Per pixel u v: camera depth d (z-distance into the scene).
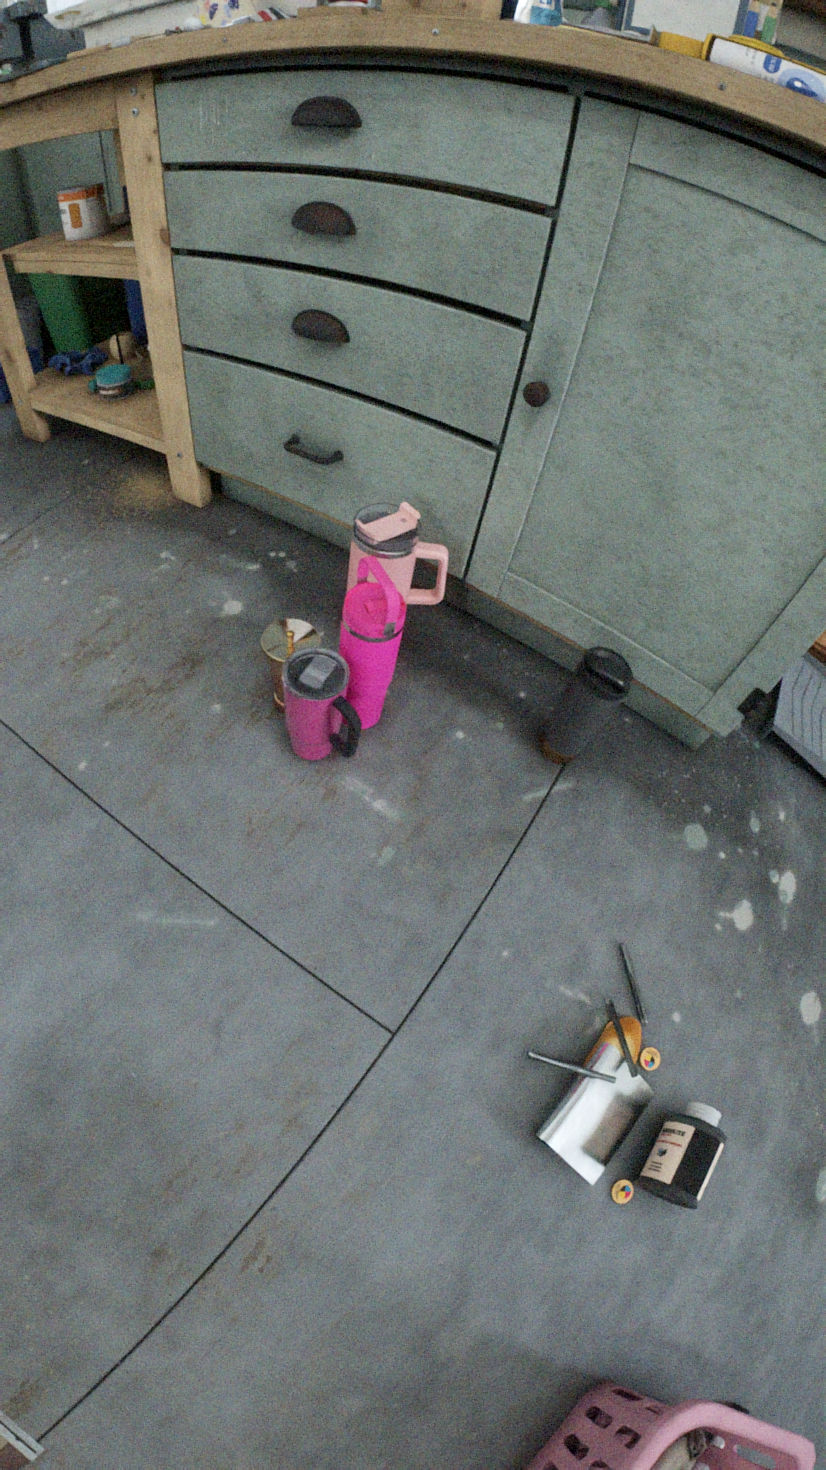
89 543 1.177
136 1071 0.695
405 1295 0.557
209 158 0.571
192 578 1.113
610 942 0.768
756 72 0.214
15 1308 0.535
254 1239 0.595
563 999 0.732
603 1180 0.612
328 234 0.597
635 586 0.733
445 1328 0.533
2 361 1.220
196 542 1.168
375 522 0.824
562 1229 0.585
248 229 0.645
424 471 0.820
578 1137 0.618
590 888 0.808
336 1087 0.687
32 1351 0.507
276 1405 0.487
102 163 1.143
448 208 0.491
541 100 0.334
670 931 0.771
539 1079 0.682
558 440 0.654
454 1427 0.462
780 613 0.599
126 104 0.534
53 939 0.777
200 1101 0.678
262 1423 0.474
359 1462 0.443
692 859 0.825
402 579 0.858
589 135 0.341
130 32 0.747
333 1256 0.584
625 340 0.503
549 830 0.854
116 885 0.817
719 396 0.478
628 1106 0.641
